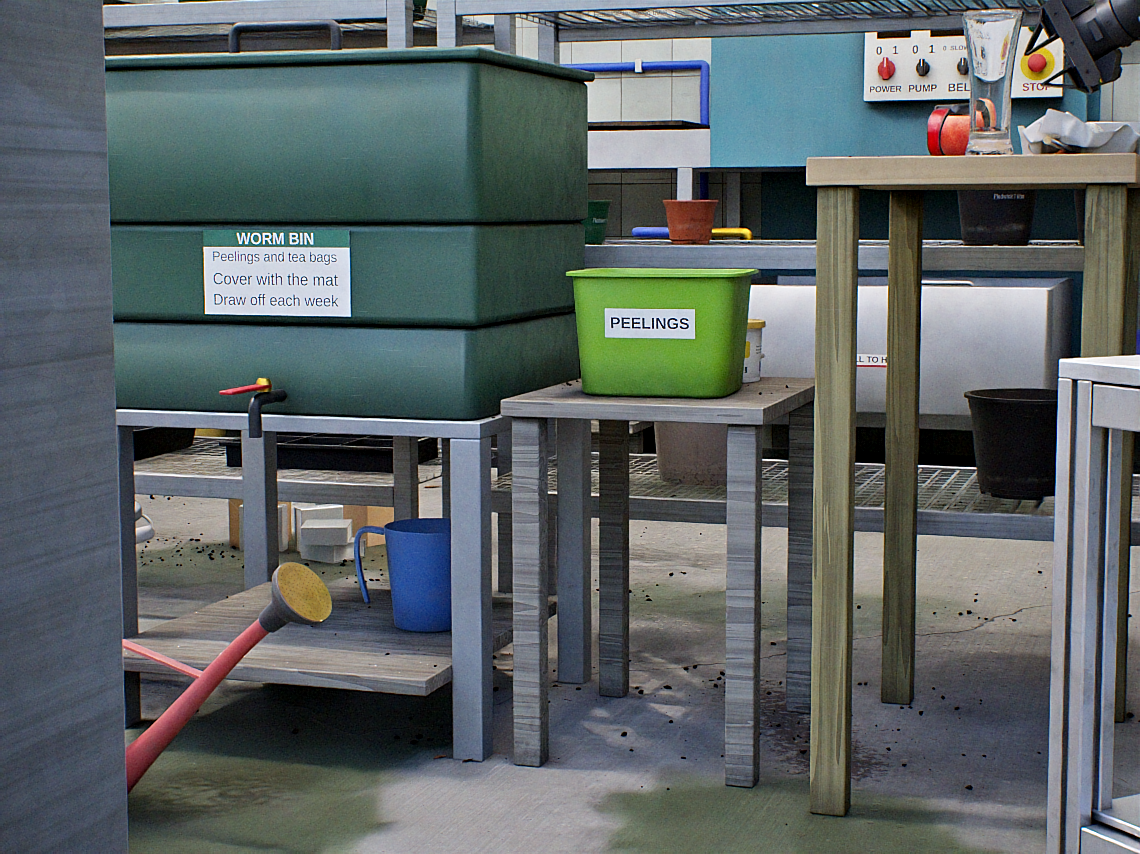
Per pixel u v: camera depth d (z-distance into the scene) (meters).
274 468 2.836
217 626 2.522
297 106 2.290
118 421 2.417
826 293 2.040
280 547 3.738
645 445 5.248
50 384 0.676
